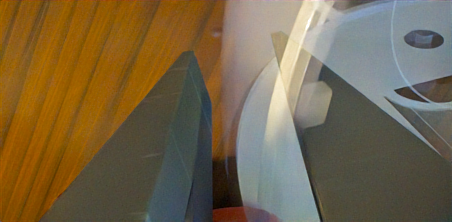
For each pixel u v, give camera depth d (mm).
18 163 180
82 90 173
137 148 107
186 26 171
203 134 125
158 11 167
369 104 104
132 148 108
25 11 157
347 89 107
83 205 100
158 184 102
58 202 102
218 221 179
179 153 112
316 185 94
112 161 106
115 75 173
